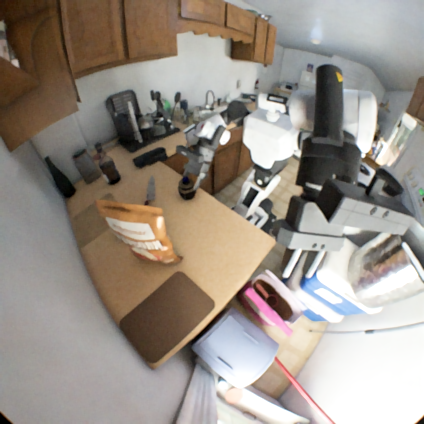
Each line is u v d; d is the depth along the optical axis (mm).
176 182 794
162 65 1061
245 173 2302
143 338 344
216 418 188
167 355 320
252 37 1144
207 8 652
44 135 506
